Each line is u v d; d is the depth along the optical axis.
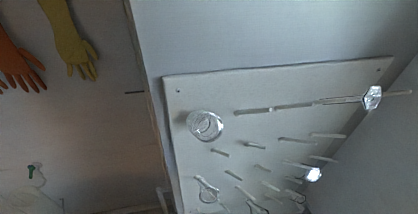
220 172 0.694
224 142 0.574
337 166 0.828
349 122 0.671
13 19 0.733
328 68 0.461
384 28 0.429
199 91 0.424
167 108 0.439
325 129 0.648
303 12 0.363
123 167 1.505
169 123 0.475
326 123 0.624
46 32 0.784
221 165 0.662
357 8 0.382
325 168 0.890
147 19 0.314
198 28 0.341
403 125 0.577
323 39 0.414
